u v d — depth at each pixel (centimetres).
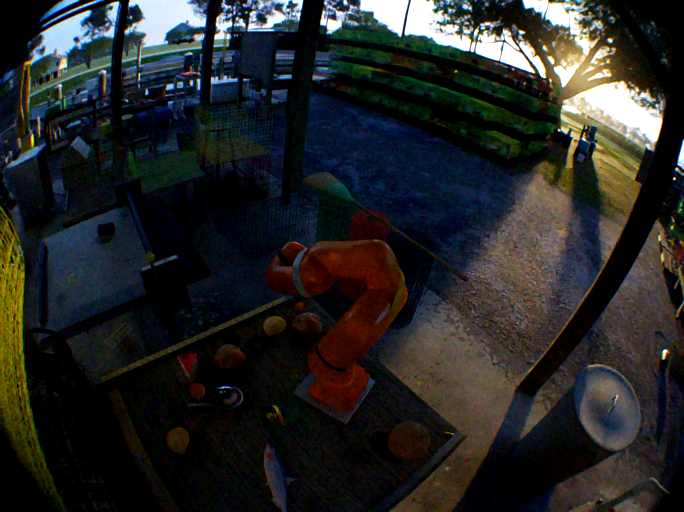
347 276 67.8
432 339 226.2
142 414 76.0
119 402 74.2
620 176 958.9
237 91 625.5
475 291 274.8
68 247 115.3
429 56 722.2
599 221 481.5
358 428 88.8
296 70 260.1
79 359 152.8
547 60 990.0
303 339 112.7
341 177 412.6
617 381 121.3
